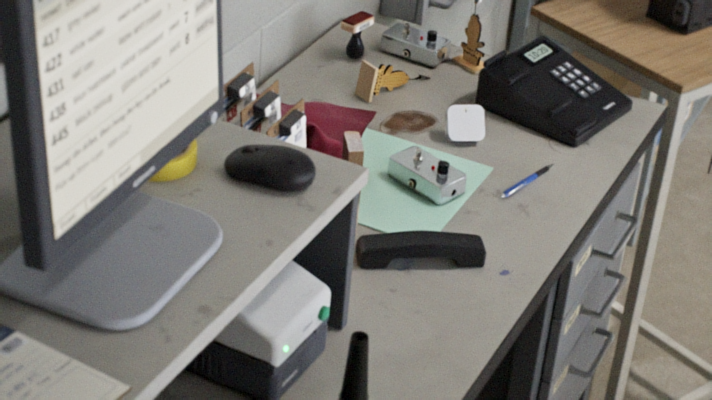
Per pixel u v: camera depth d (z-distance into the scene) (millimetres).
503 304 1993
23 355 1436
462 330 1936
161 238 1603
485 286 2026
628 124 2459
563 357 2399
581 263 2302
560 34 2718
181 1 1506
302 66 2542
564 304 2289
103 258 1562
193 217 1644
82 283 1521
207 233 1620
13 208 1660
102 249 1576
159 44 1483
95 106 1393
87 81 1370
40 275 1526
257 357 1737
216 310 1529
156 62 1486
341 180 1768
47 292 1503
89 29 1353
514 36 3723
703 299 3670
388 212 2161
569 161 2338
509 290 2023
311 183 1737
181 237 1608
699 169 4222
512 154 2342
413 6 2848
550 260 2094
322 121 2360
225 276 1581
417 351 1891
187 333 1492
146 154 1509
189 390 1789
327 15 2669
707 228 3955
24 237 1367
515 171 2297
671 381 3379
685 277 3746
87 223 1430
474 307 1982
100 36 1374
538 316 2267
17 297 1505
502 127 2415
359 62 2573
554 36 2732
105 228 1610
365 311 1955
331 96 2458
